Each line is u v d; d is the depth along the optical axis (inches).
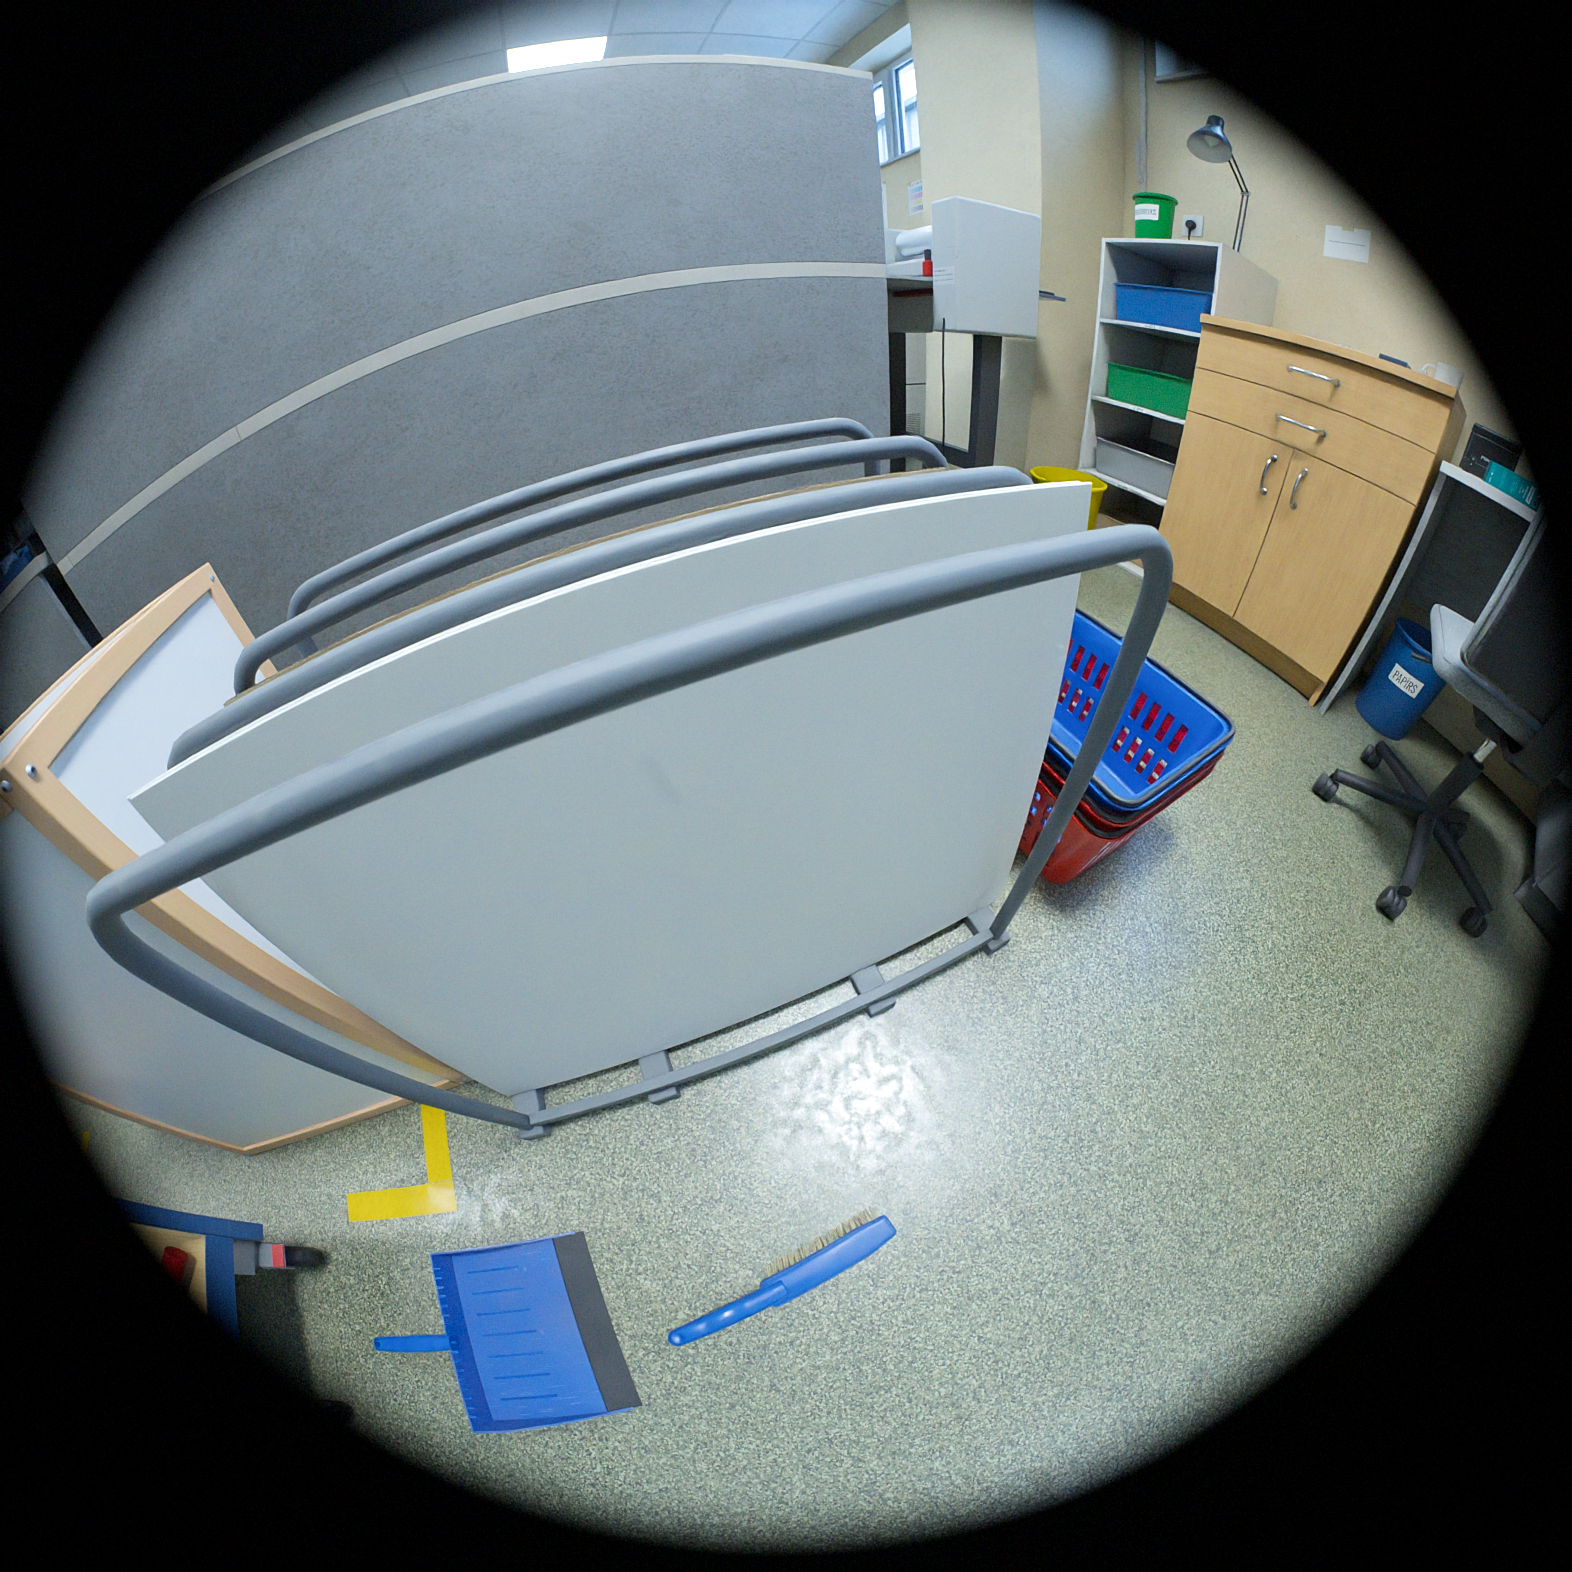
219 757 8.15
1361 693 35.42
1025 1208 16.68
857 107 20.93
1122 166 35.14
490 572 37.86
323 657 8.96
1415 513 20.99
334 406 23.77
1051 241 43.29
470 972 15.44
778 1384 11.96
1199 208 31.19
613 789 13.52
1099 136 31.69
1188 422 38.77
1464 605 24.11
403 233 18.25
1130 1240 14.15
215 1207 13.43
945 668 15.67
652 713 12.69
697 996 21.52
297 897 11.03
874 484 11.92
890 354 58.00
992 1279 14.51
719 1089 22.94
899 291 49.76
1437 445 15.94
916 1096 21.71
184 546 22.59
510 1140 20.73
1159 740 27.76
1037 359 55.82
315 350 20.49
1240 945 23.48
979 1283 14.50
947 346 69.65
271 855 10.04
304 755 9.29
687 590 11.22
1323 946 21.51
